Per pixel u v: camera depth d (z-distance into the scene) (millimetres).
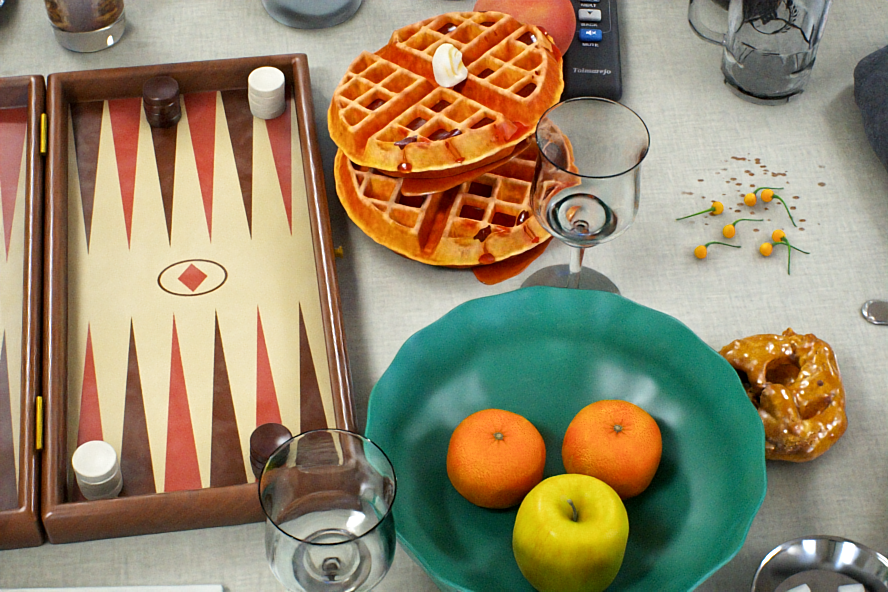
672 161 1233
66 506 985
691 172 1226
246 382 1078
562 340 1073
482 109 1132
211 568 997
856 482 1050
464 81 1170
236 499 996
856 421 1082
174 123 1230
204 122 1234
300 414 1063
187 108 1244
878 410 1088
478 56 1198
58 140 1186
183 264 1143
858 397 1094
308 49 1302
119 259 1144
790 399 1049
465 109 1148
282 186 1194
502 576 994
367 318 1127
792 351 1080
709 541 987
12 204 1175
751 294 1150
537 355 1076
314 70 1287
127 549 1004
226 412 1062
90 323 1107
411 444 1031
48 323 1076
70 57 1289
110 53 1293
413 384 1036
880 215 1203
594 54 1282
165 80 1221
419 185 1135
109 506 986
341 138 1164
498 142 1119
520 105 1131
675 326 1041
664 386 1059
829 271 1166
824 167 1233
